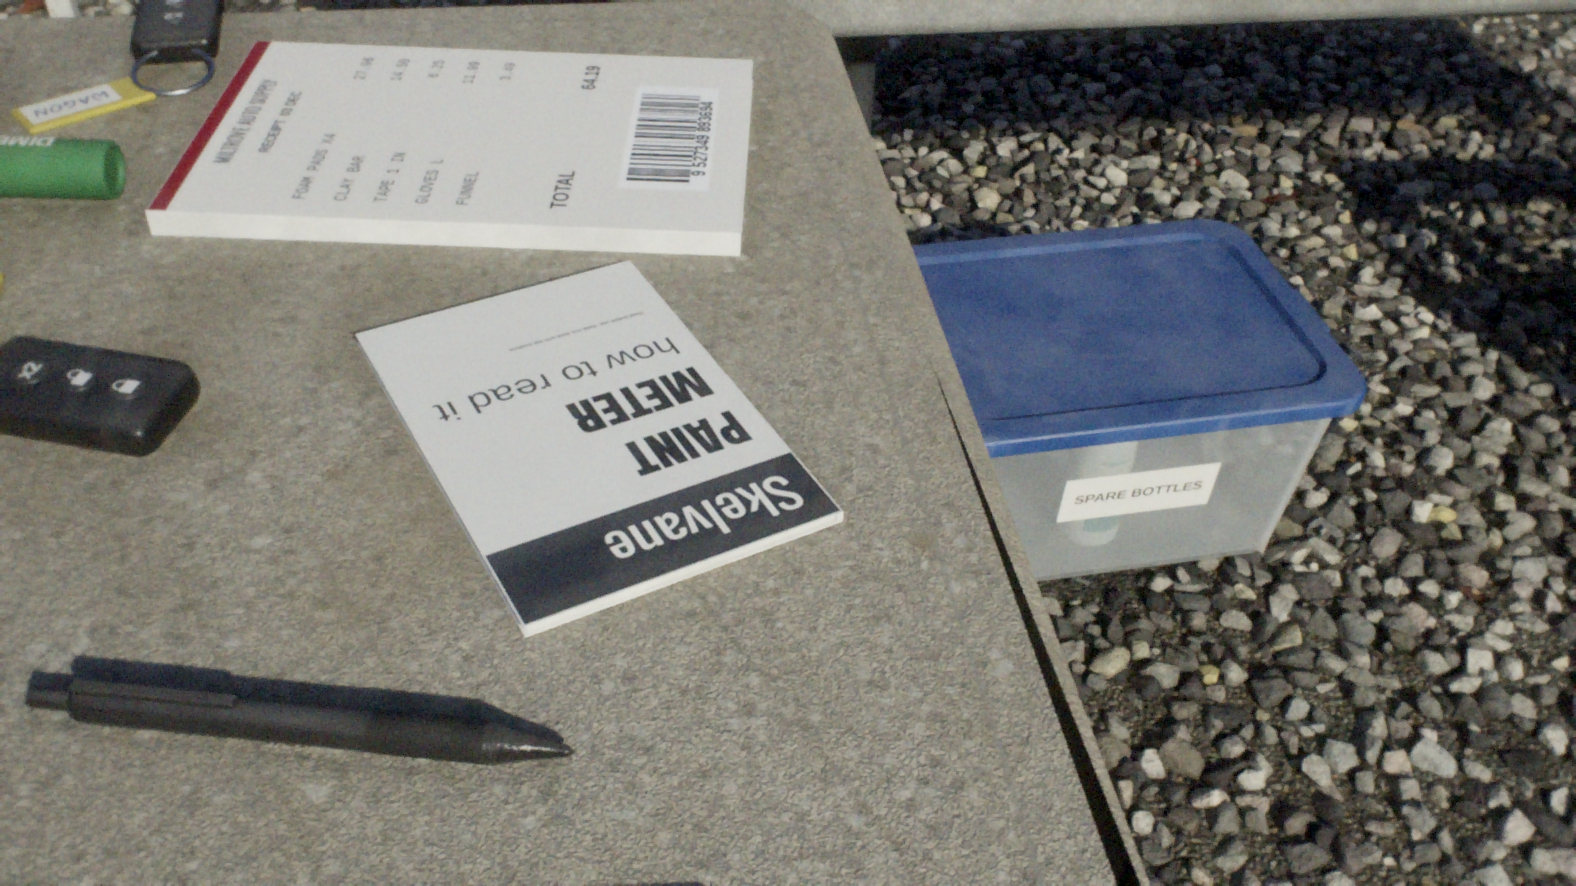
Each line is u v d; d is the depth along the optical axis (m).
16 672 0.398
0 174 0.561
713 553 0.434
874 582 0.433
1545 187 2.131
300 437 0.474
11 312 0.520
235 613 0.417
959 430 0.488
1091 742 0.396
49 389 0.466
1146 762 1.325
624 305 0.527
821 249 0.567
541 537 0.437
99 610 0.416
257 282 0.538
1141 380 1.382
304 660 0.404
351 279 0.542
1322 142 2.221
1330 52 2.428
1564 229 2.047
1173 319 1.458
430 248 0.559
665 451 0.468
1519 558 1.539
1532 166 2.154
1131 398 1.361
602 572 0.426
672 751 0.385
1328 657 1.420
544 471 0.459
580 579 0.424
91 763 0.377
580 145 0.600
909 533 0.450
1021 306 1.467
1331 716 1.376
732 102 0.632
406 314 0.526
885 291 0.547
